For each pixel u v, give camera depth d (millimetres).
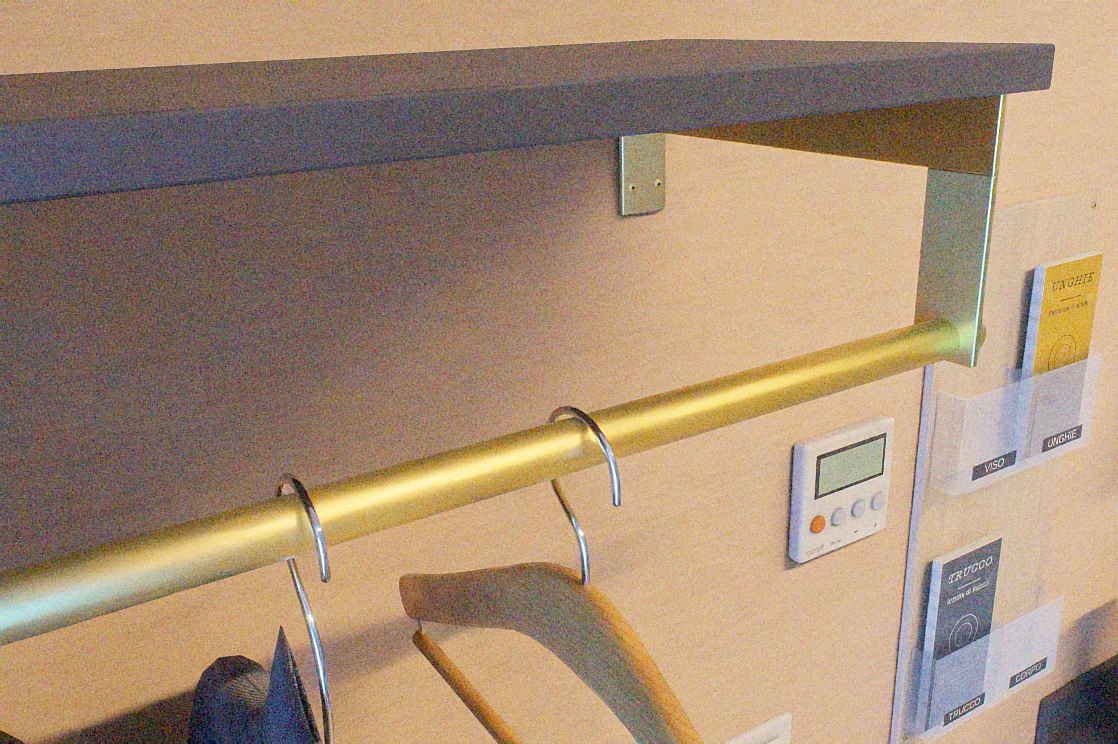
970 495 1096
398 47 638
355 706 752
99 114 287
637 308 796
